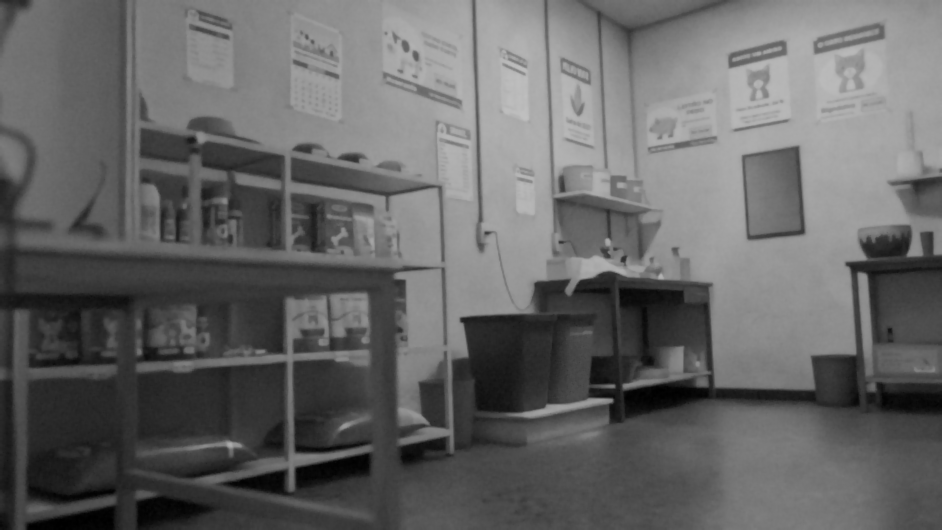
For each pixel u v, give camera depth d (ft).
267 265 3.972
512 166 15.127
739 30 17.918
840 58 16.452
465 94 14.094
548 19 16.539
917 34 15.528
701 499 7.840
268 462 8.666
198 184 6.068
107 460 7.130
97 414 8.376
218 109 9.892
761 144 17.470
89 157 6.720
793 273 16.891
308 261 4.152
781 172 17.105
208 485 5.846
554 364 13.284
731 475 8.990
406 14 12.953
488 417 12.197
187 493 5.901
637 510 7.468
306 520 4.986
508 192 14.948
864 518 6.912
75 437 8.174
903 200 15.560
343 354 9.448
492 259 14.360
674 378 15.997
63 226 6.500
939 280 15.092
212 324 9.581
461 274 13.591
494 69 14.895
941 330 15.033
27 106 6.355
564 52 17.111
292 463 8.725
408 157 12.720
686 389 18.334
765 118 17.432
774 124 17.296
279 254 3.999
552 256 16.045
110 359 7.257
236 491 5.590
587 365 13.787
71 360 7.325
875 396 15.700
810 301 16.636
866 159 16.039
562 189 16.580
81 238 3.191
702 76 18.458
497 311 14.358
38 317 7.154
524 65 15.752
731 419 13.967
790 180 16.971
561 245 16.142
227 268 3.779
